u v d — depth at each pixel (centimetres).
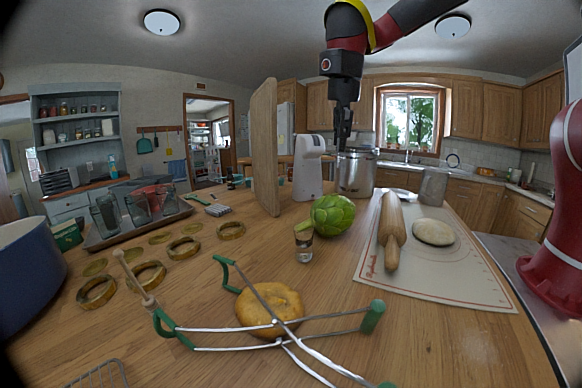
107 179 110.6
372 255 27.1
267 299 17.1
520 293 11.8
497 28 45.8
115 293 12.9
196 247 26.9
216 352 10.8
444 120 162.3
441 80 132.1
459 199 136.3
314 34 129.0
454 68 132.9
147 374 6.1
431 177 48.7
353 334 13.6
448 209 45.8
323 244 31.6
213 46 131.6
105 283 13.5
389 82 168.3
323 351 12.0
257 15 95.5
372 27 21.7
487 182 111.5
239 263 25.3
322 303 18.2
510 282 14.9
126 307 11.8
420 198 54.4
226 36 118.9
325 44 147.7
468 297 14.1
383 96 211.6
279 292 18.6
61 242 13.7
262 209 48.8
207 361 9.6
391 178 176.9
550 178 60.8
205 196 60.1
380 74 168.6
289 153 232.9
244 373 9.3
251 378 8.9
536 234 51.1
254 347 11.4
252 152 52.9
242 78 239.1
